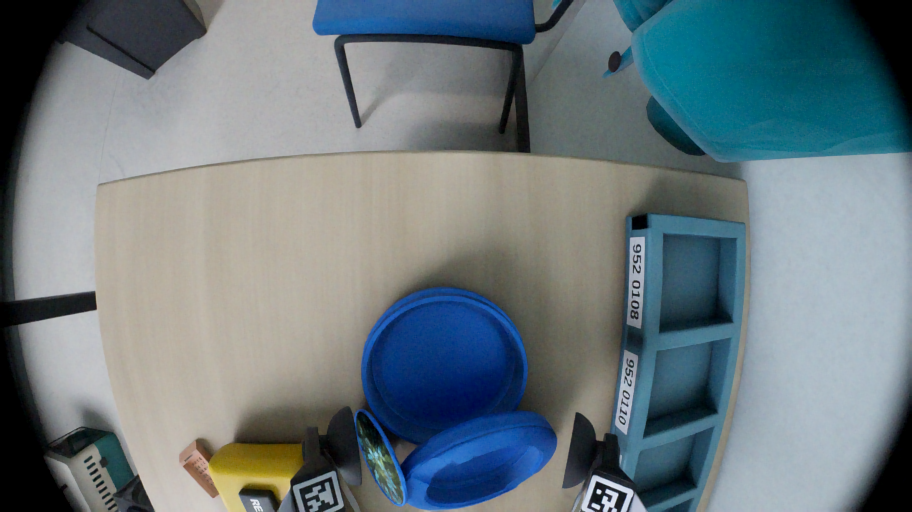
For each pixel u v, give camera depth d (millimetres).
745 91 106
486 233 167
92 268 714
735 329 167
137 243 137
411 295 151
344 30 438
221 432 146
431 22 443
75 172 684
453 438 119
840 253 133
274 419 151
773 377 186
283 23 814
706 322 172
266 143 823
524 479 160
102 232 131
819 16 52
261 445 142
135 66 639
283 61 821
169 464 138
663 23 118
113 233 133
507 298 169
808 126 95
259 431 150
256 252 150
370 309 159
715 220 163
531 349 171
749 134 129
